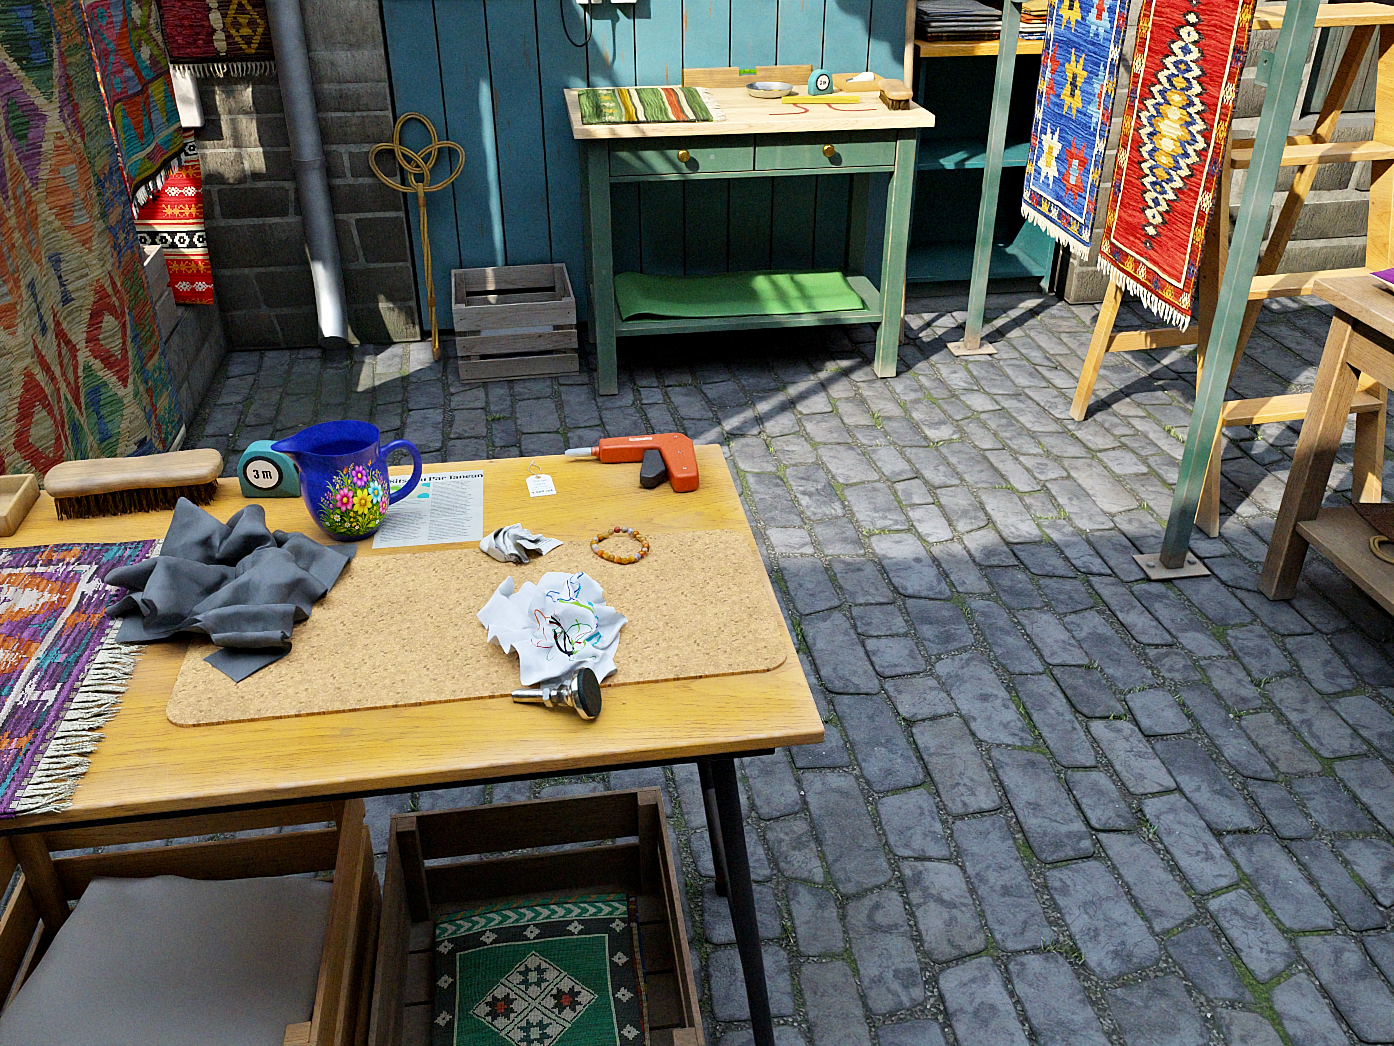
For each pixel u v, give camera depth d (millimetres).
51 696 1135
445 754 1077
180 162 3319
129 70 2948
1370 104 4096
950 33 3827
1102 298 4222
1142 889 1904
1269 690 2339
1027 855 1972
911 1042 1666
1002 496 3011
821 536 2843
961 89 4262
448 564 1345
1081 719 2273
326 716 1123
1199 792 2095
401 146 3591
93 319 2544
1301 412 2800
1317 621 2544
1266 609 2581
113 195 2764
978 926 1838
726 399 3522
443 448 3256
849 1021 1693
